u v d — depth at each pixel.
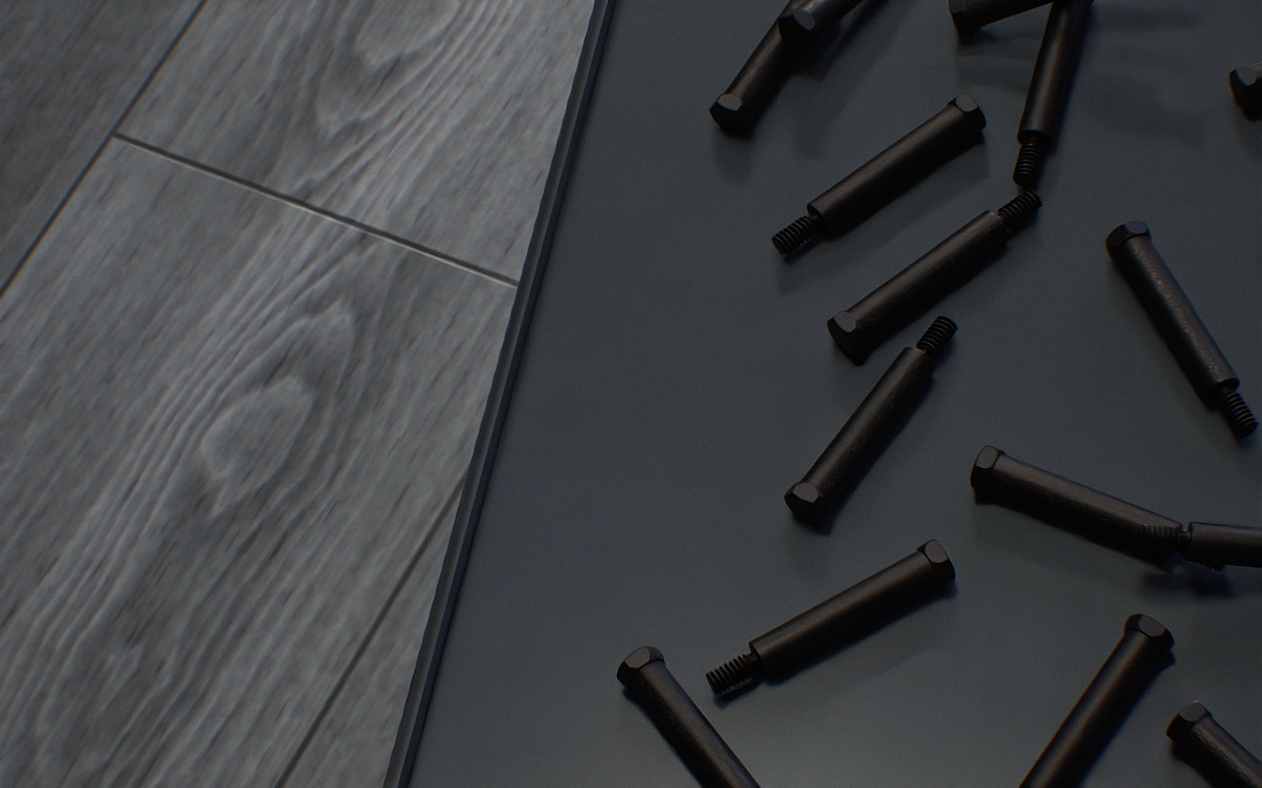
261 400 1.185
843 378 0.856
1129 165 0.879
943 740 0.801
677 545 0.837
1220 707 0.797
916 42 0.908
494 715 0.819
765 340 0.865
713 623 0.825
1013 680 0.807
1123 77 0.893
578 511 0.846
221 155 1.242
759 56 0.899
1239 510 0.823
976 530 0.829
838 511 0.836
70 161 1.250
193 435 1.181
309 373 1.188
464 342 1.187
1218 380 0.831
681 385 0.861
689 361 0.864
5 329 1.214
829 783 0.799
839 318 0.853
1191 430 0.836
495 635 0.830
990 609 0.817
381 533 1.151
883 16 0.913
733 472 0.846
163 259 1.221
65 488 1.176
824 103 0.901
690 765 0.806
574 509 0.846
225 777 1.110
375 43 1.260
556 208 0.889
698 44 0.916
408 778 0.813
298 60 1.261
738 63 0.911
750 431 0.851
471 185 1.221
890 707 0.807
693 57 0.914
